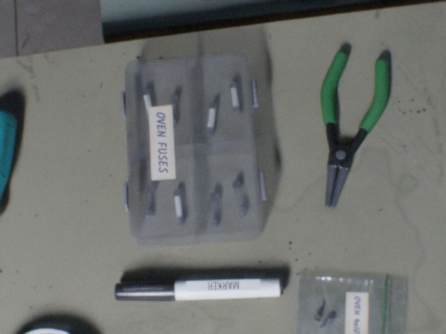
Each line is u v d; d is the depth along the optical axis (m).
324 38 1.098
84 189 1.047
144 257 1.017
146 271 1.011
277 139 1.057
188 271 1.009
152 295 0.985
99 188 1.047
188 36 1.108
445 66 1.078
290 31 1.104
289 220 1.023
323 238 1.014
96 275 1.012
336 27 1.102
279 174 1.042
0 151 1.037
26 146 1.069
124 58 1.102
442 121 1.054
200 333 0.985
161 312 0.995
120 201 1.040
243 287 0.981
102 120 1.076
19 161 1.063
